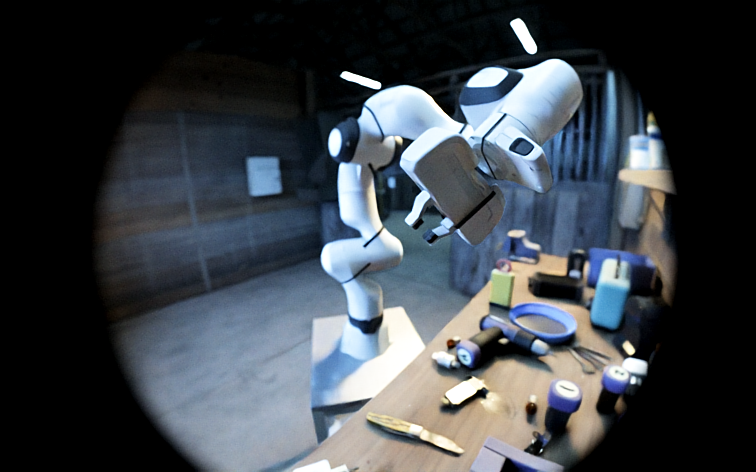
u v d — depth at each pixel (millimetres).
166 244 2582
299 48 8083
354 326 821
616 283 632
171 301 2679
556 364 570
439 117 558
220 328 2254
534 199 2178
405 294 2866
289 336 2157
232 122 2925
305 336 2157
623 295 617
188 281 2805
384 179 9084
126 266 2292
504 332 645
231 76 2804
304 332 2214
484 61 7281
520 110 318
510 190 2280
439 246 4654
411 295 2840
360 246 763
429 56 7601
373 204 780
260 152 3261
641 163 781
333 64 5269
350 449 403
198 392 1515
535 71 331
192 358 1835
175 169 2546
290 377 1697
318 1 5667
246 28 5785
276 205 3551
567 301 856
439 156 305
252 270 3411
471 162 318
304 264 3907
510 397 493
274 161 3275
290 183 3665
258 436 1252
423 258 4035
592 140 1798
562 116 316
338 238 3992
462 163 323
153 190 2412
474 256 2637
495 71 364
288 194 3667
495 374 560
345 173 757
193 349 1942
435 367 594
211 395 1502
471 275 2703
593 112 1746
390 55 4841
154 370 1657
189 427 1245
